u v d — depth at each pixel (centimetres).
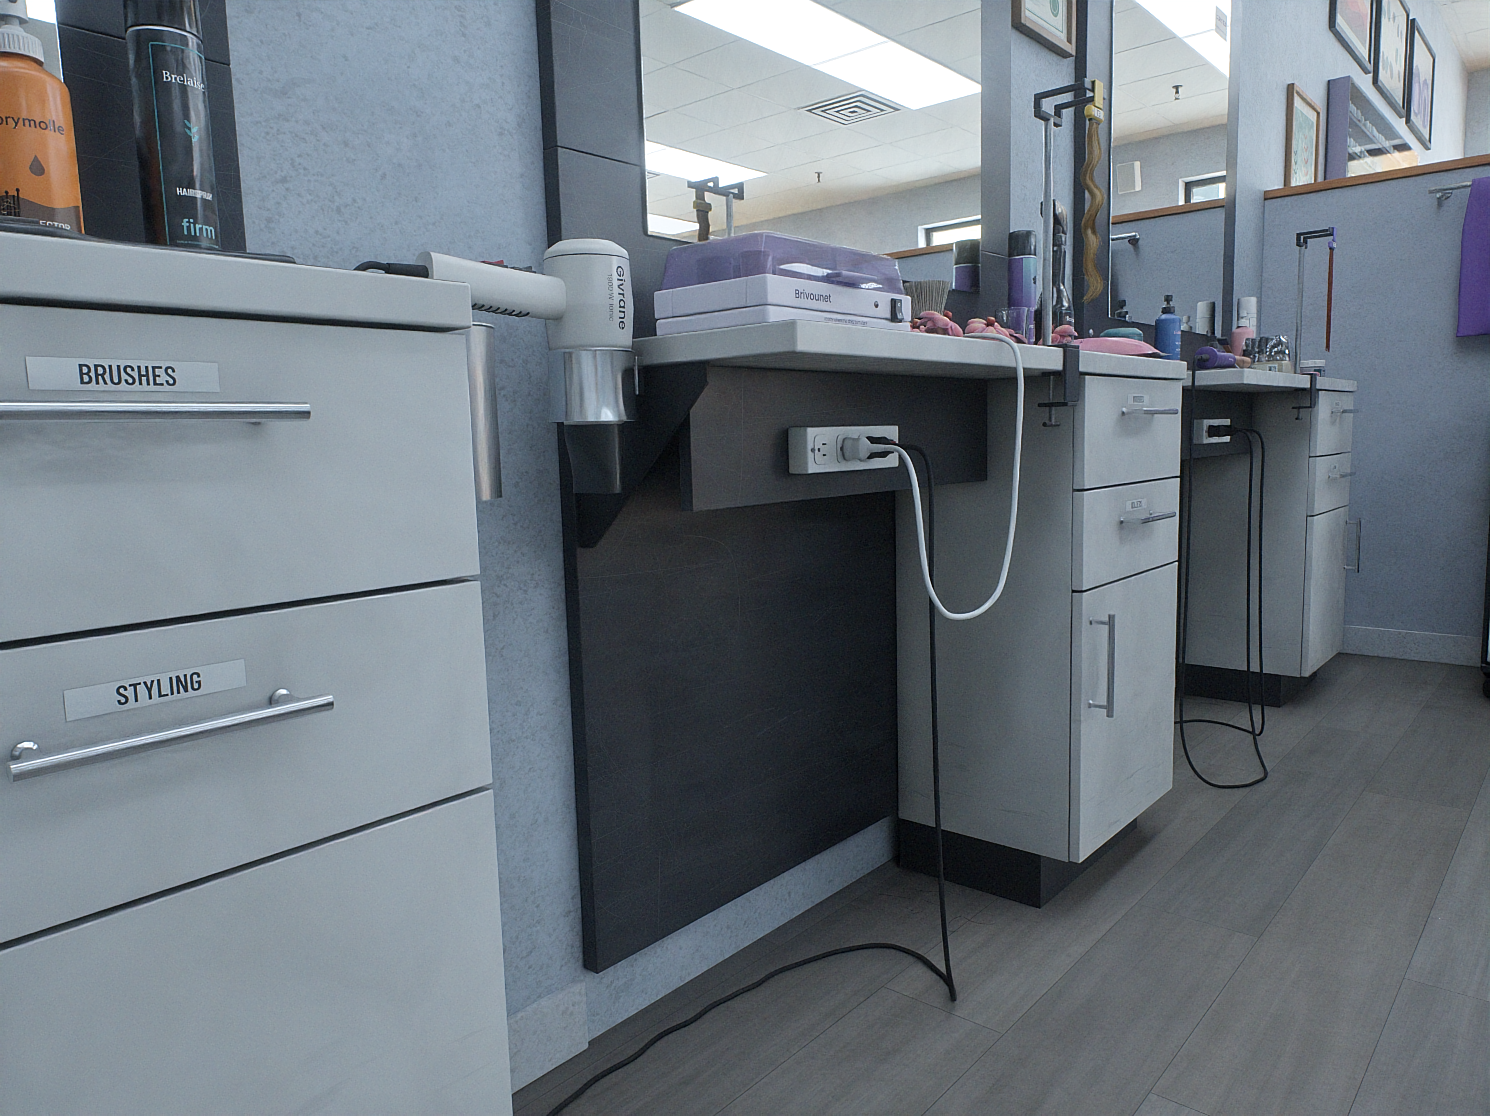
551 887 121.9
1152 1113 111.5
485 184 109.3
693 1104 115.2
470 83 107.2
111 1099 54.5
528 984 120.1
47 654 51.1
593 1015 128.3
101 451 52.4
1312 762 224.5
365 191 99.2
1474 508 302.8
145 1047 55.6
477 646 70.4
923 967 143.3
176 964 56.6
